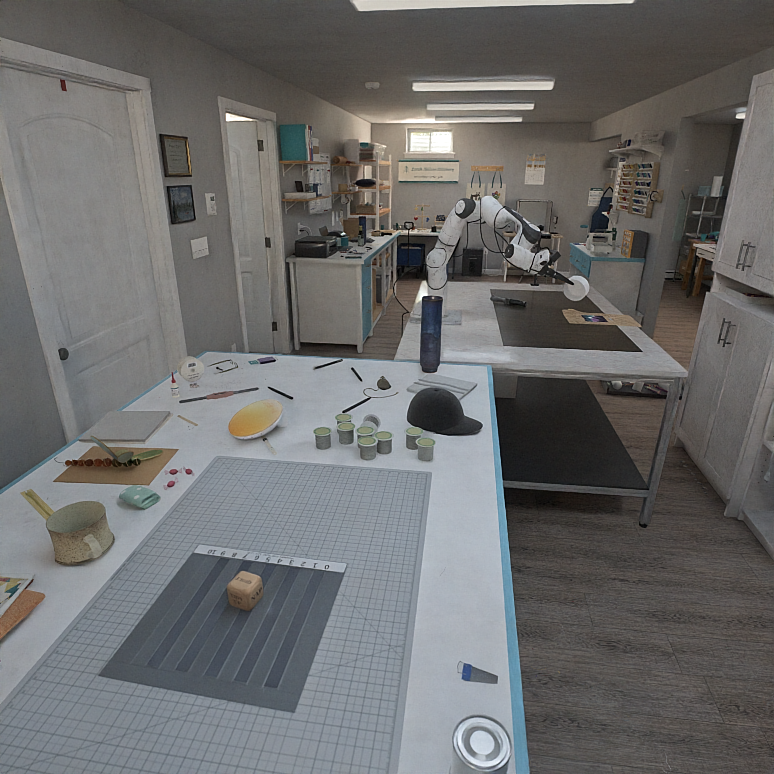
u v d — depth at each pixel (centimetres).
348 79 450.1
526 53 347.2
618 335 277.6
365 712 77.1
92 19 223.3
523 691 177.7
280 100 450.2
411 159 864.2
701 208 827.1
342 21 275.9
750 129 261.7
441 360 240.4
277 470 140.5
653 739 161.6
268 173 448.5
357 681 81.9
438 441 156.6
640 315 530.0
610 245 553.1
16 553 109.2
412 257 853.6
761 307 265.2
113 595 98.3
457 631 91.5
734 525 262.1
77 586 100.7
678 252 847.9
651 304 513.9
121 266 267.7
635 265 528.6
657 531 258.1
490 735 66.8
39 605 96.0
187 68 301.5
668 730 164.2
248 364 218.6
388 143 860.1
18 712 76.1
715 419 283.8
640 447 338.0
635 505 278.6
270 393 190.1
